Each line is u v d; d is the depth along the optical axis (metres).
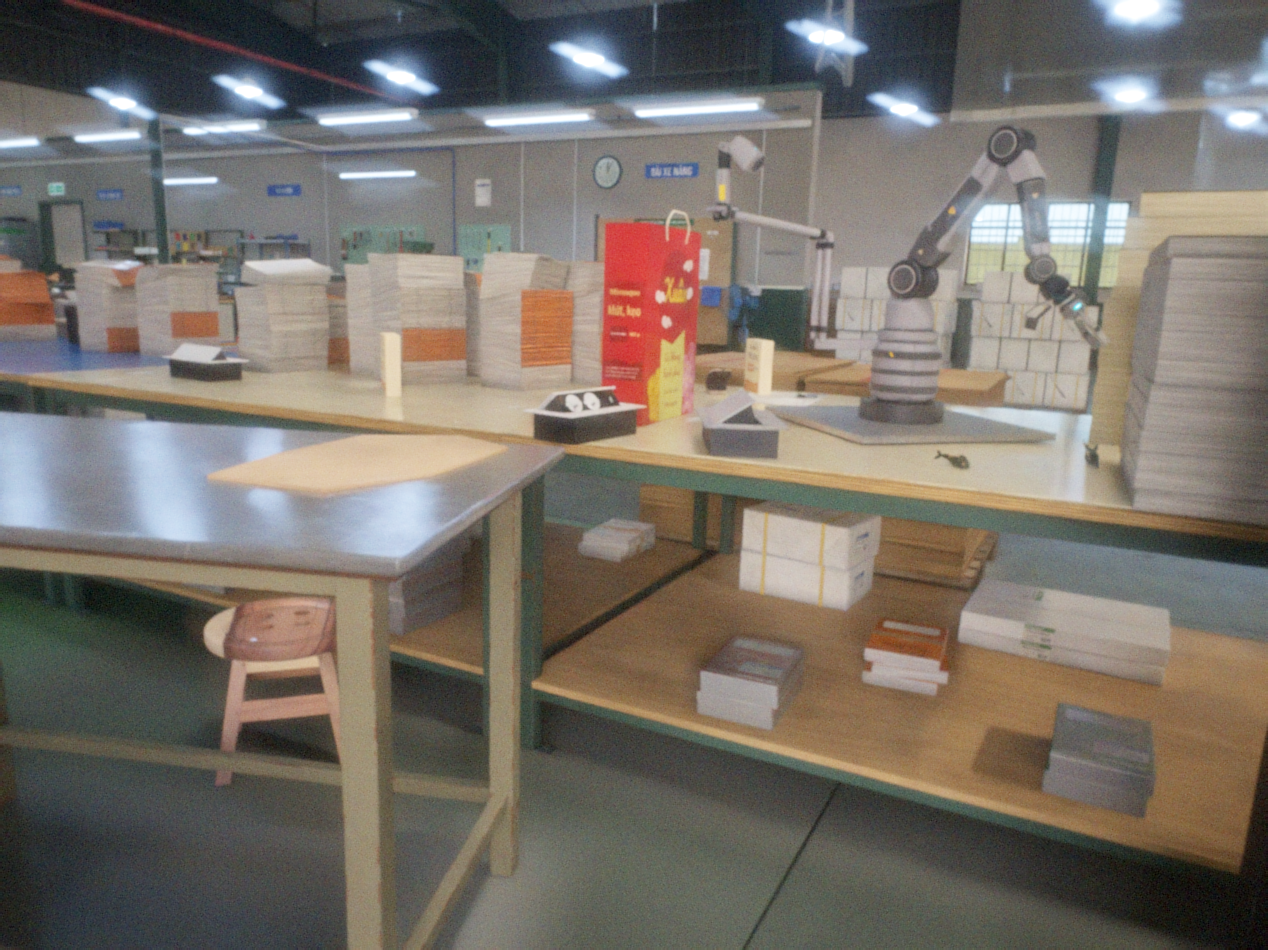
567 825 1.873
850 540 2.617
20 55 16.863
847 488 1.679
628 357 2.143
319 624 2.074
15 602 3.021
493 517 1.564
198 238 12.804
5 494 1.144
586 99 9.778
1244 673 2.316
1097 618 2.399
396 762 2.096
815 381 3.264
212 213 12.679
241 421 2.444
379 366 2.938
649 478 1.907
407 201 11.121
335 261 11.807
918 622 2.603
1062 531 1.559
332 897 1.631
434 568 2.441
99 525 1.018
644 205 9.712
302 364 3.181
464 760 2.115
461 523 1.108
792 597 2.751
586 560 3.089
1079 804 1.683
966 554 3.178
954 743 1.898
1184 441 1.414
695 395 2.857
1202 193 1.956
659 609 2.638
